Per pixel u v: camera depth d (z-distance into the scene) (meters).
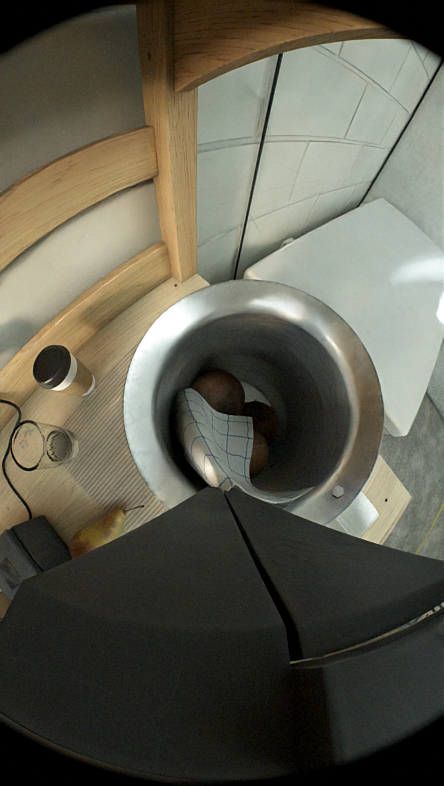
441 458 1.277
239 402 0.269
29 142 0.087
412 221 0.742
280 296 0.166
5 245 0.137
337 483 0.137
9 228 0.127
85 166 0.134
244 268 0.709
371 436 0.141
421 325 0.502
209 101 0.153
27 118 0.064
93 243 0.262
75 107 0.084
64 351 0.255
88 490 0.304
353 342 0.158
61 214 0.162
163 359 0.154
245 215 0.458
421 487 1.208
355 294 0.497
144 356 0.143
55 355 0.250
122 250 0.315
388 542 1.094
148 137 0.146
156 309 0.394
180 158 0.178
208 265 0.542
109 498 0.304
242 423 0.240
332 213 0.799
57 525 0.283
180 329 0.158
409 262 0.585
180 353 0.177
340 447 0.159
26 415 0.325
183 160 0.183
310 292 0.481
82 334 0.344
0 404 0.275
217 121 0.192
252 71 0.118
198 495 0.068
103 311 0.345
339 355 0.166
